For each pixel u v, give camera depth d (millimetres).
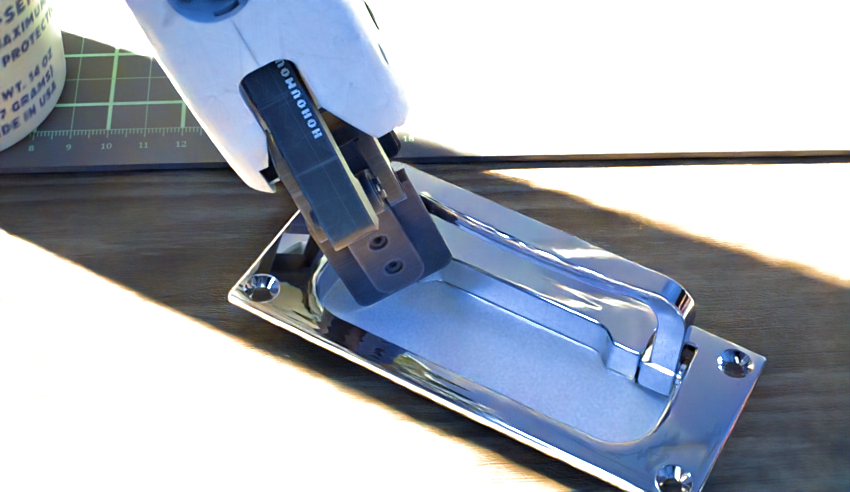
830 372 461
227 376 450
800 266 490
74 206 492
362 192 390
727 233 498
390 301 469
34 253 478
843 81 544
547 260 430
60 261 476
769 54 552
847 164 522
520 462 435
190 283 473
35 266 475
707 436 426
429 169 510
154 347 456
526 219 437
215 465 429
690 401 434
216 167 505
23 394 442
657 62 546
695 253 491
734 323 473
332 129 406
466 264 465
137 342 457
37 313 462
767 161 521
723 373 441
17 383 444
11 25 471
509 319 466
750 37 558
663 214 502
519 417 428
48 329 458
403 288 461
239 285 454
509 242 433
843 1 538
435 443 438
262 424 440
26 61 486
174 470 428
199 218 491
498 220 436
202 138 509
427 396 434
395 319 464
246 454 432
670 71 543
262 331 462
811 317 476
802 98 537
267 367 453
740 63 548
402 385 437
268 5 350
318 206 376
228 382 449
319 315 448
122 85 525
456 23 554
